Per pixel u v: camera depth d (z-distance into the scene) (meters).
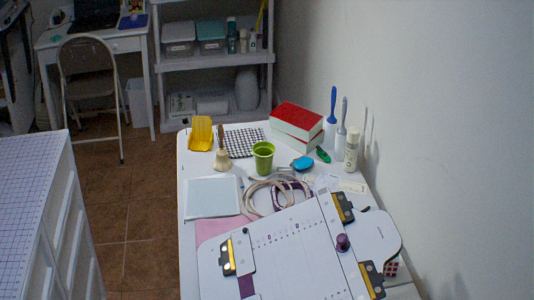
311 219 1.295
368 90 1.737
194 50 3.359
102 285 2.145
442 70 1.173
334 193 1.323
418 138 1.353
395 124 1.515
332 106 1.807
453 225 1.169
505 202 0.925
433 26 1.195
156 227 2.628
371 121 1.732
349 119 1.987
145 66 3.027
